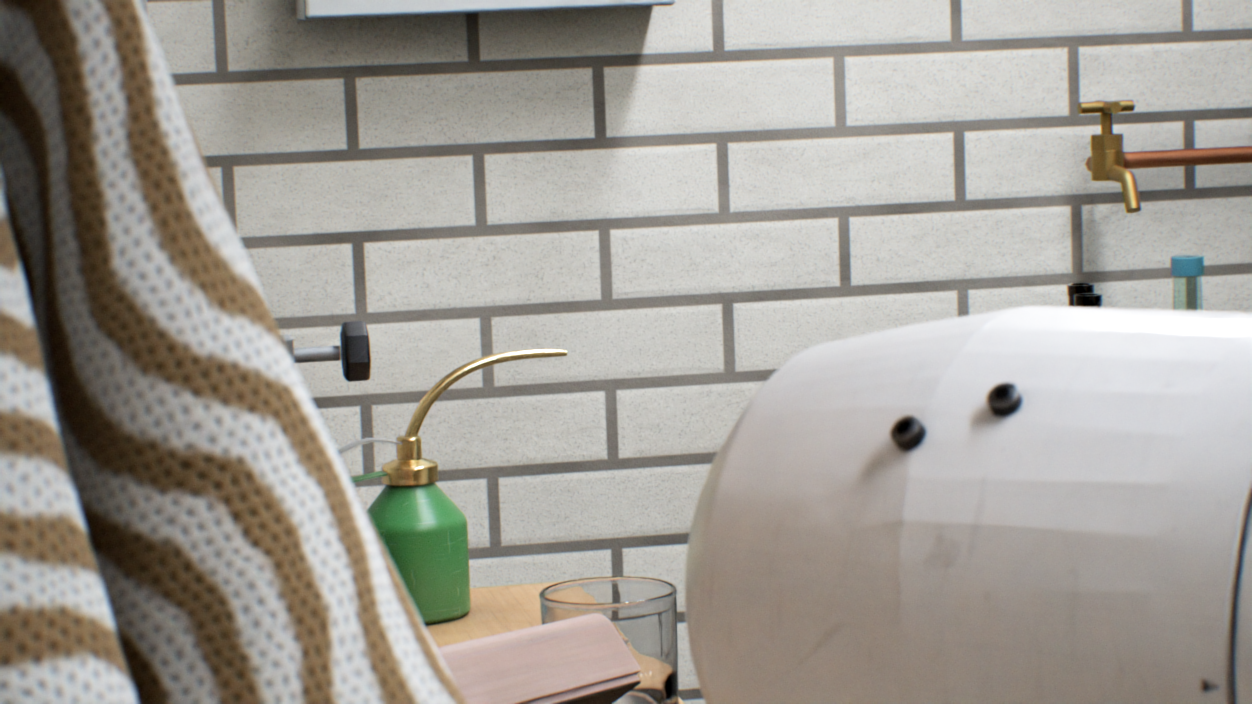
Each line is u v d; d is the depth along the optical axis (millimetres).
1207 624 507
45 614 348
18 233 390
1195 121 3237
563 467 3154
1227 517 509
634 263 3142
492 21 3086
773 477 564
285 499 380
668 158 3136
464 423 3129
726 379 3175
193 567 375
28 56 383
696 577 574
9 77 385
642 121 3127
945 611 533
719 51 3133
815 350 594
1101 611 517
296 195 3070
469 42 3084
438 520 2171
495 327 3123
